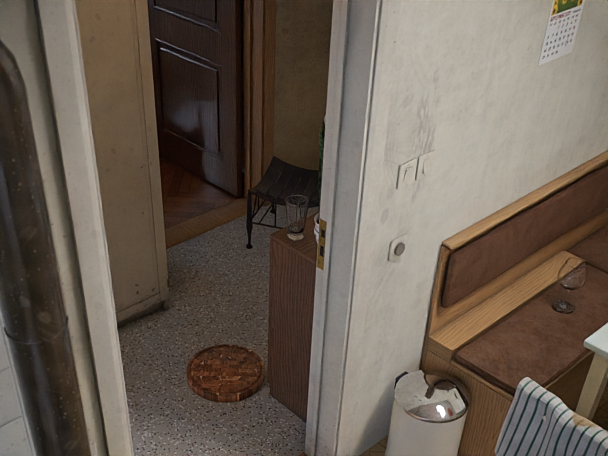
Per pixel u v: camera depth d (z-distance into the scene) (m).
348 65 2.157
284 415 3.352
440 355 3.033
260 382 3.462
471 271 2.937
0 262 1.406
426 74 2.282
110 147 3.213
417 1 2.104
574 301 3.228
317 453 3.104
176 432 3.268
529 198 3.035
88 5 2.856
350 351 2.713
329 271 2.580
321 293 2.665
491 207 2.935
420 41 2.192
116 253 3.502
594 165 3.258
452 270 2.844
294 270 2.940
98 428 2.055
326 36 4.428
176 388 3.477
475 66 2.430
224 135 4.632
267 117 4.396
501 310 3.174
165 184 4.941
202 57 4.479
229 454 3.175
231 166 4.709
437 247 2.804
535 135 2.900
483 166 2.752
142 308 3.772
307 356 3.107
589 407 2.706
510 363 2.930
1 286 1.446
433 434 2.843
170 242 4.403
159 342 3.725
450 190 2.679
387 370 2.993
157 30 4.677
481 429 3.028
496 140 2.727
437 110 2.404
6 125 1.255
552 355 2.960
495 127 2.682
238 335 3.772
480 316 3.142
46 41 1.441
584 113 3.084
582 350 2.993
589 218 3.473
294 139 4.652
